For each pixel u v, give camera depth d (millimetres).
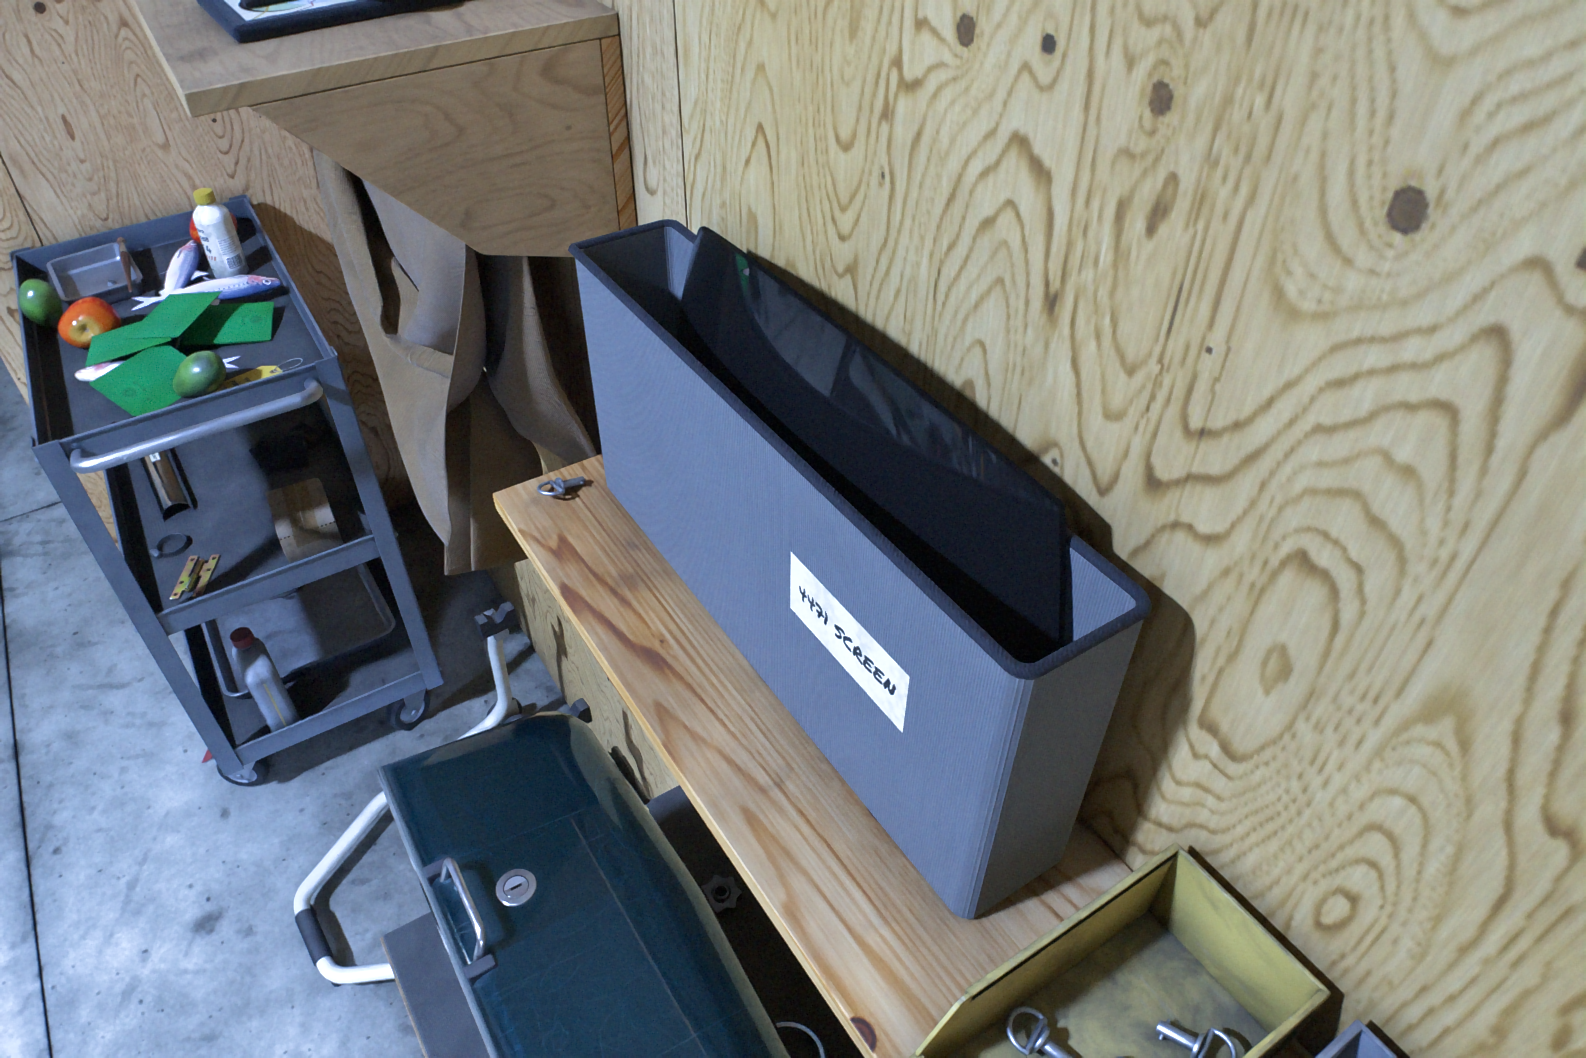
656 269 843
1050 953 564
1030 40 489
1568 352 338
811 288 746
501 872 954
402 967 1259
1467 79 334
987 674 500
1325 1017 557
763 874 660
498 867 958
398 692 2093
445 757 1051
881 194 634
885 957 619
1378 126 365
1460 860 446
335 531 1874
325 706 2087
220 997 1767
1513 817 416
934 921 637
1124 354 512
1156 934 626
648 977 882
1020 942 627
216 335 1735
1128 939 624
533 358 1084
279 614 2273
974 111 539
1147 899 617
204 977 1793
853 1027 589
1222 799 567
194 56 767
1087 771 592
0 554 2606
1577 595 363
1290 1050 576
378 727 2212
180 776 2110
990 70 518
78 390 1642
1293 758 511
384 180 820
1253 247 428
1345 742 480
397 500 2720
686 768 721
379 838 2010
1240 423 467
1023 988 576
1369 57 358
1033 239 537
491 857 966
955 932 631
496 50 810
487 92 825
